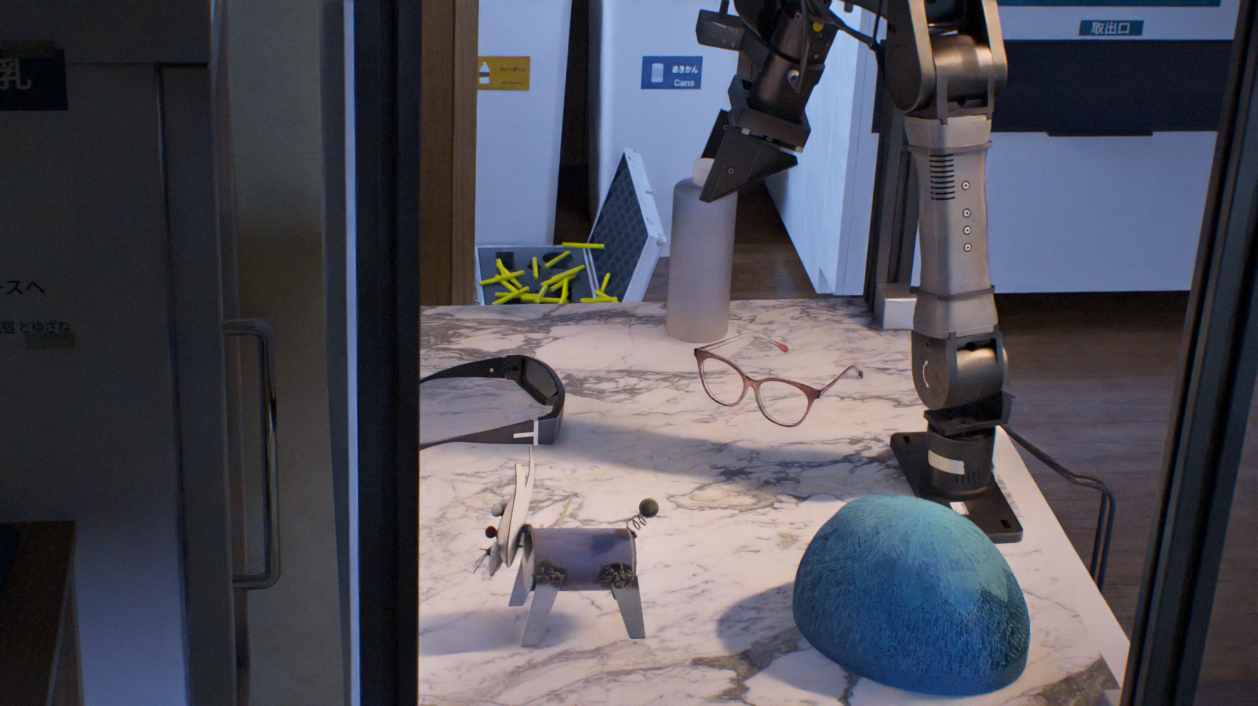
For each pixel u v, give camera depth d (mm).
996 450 2165
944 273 2003
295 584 3032
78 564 2231
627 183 4467
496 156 4581
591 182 4847
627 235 4365
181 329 2133
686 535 1996
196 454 2194
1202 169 4359
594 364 2279
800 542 1994
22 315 2104
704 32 2193
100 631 2269
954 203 1991
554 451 2118
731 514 2031
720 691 1790
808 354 2320
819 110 4468
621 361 2287
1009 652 1802
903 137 2334
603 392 2227
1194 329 1555
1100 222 4382
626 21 4478
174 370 2158
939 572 1788
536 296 4401
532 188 4625
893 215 2363
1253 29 1446
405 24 1354
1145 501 3933
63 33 1992
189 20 2001
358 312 1435
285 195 2782
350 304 1431
